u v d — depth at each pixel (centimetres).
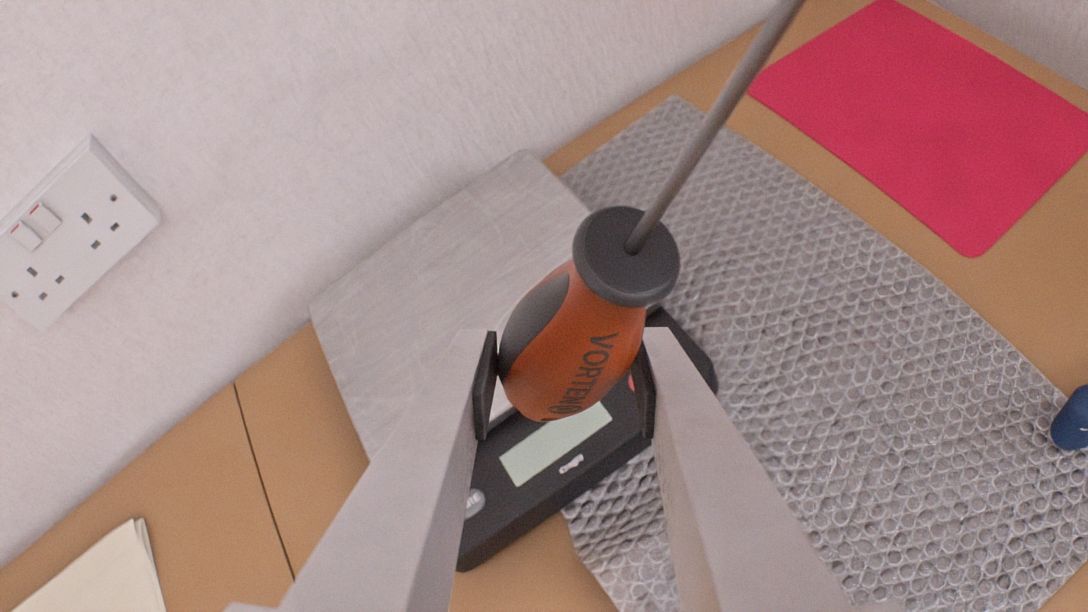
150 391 58.9
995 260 42.2
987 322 40.2
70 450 57.4
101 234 44.4
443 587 9.7
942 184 46.7
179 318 56.0
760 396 43.3
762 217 50.6
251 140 49.7
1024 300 39.9
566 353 12.9
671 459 11.3
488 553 41.7
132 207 44.7
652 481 42.6
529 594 41.0
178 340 57.3
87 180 41.3
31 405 51.9
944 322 41.4
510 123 61.1
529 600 40.7
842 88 54.9
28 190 41.2
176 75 43.1
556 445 42.1
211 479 54.0
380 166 57.3
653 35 62.2
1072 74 59.9
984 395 37.9
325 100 50.9
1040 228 42.1
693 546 9.1
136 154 45.0
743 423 42.7
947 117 49.8
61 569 54.2
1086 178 42.6
